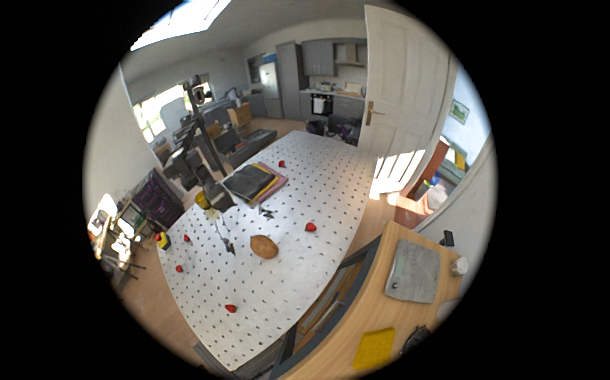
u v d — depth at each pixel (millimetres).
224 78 3110
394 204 1236
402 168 1028
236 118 2302
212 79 2792
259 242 367
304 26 1470
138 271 560
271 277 335
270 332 185
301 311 242
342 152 784
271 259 382
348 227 435
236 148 2290
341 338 102
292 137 987
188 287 266
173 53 938
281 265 364
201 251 394
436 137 596
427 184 1004
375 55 438
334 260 356
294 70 2273
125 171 658
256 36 1948
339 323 148
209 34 1017
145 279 536
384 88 610
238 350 110
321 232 438
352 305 177
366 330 100
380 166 1140
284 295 287
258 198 558
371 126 889
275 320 221
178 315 399
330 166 693
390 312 113
